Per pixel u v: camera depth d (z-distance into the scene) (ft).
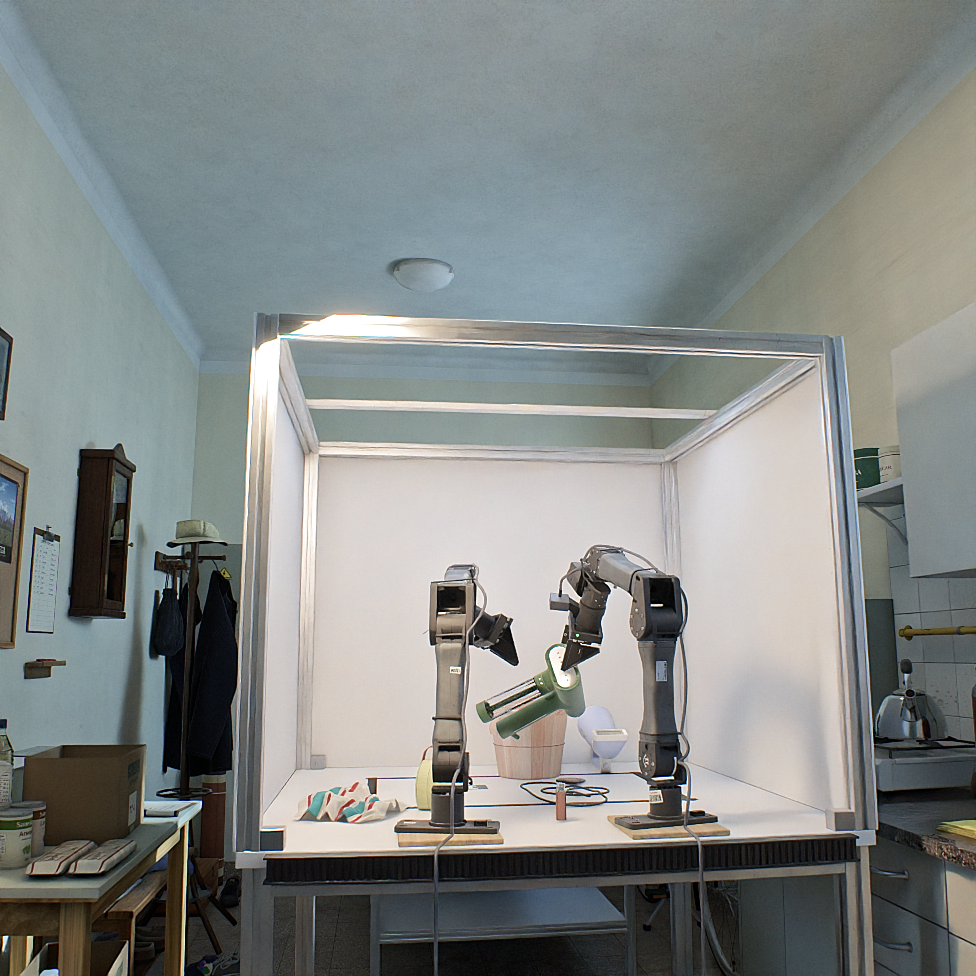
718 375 14.125
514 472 8.990
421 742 8.416
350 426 16.948
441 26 7.990
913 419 7.167
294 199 11.142
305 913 7.877
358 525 8.711
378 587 8.628
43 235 8.901
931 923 5.332
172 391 14.686
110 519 10.186
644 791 6.822
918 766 6.709
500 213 11.559
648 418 17.708
